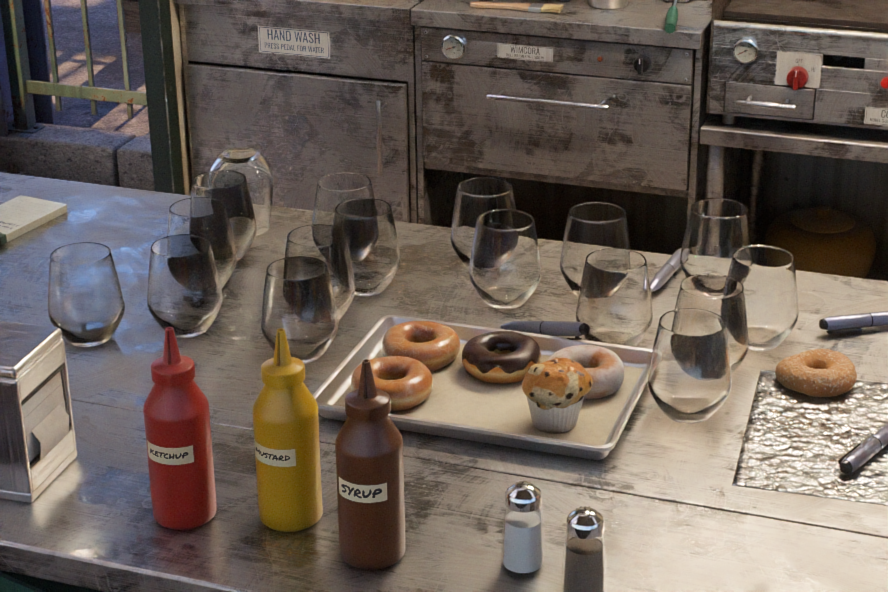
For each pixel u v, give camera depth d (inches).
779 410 72.35
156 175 150.34
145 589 61.85
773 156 158.54
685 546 62.65
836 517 64.40
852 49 128.19
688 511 64.91
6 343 65.51
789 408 72.51
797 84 129.49
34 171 205.42
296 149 147.62
